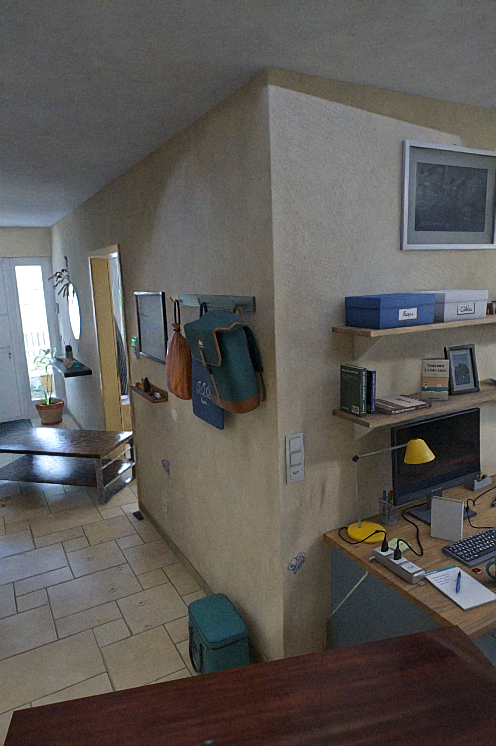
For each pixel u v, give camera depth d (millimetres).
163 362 3051
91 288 4620
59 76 1736
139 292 3301
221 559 2673
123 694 1027
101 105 2039
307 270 1930
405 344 2245
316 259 1942
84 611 2832
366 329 1890
